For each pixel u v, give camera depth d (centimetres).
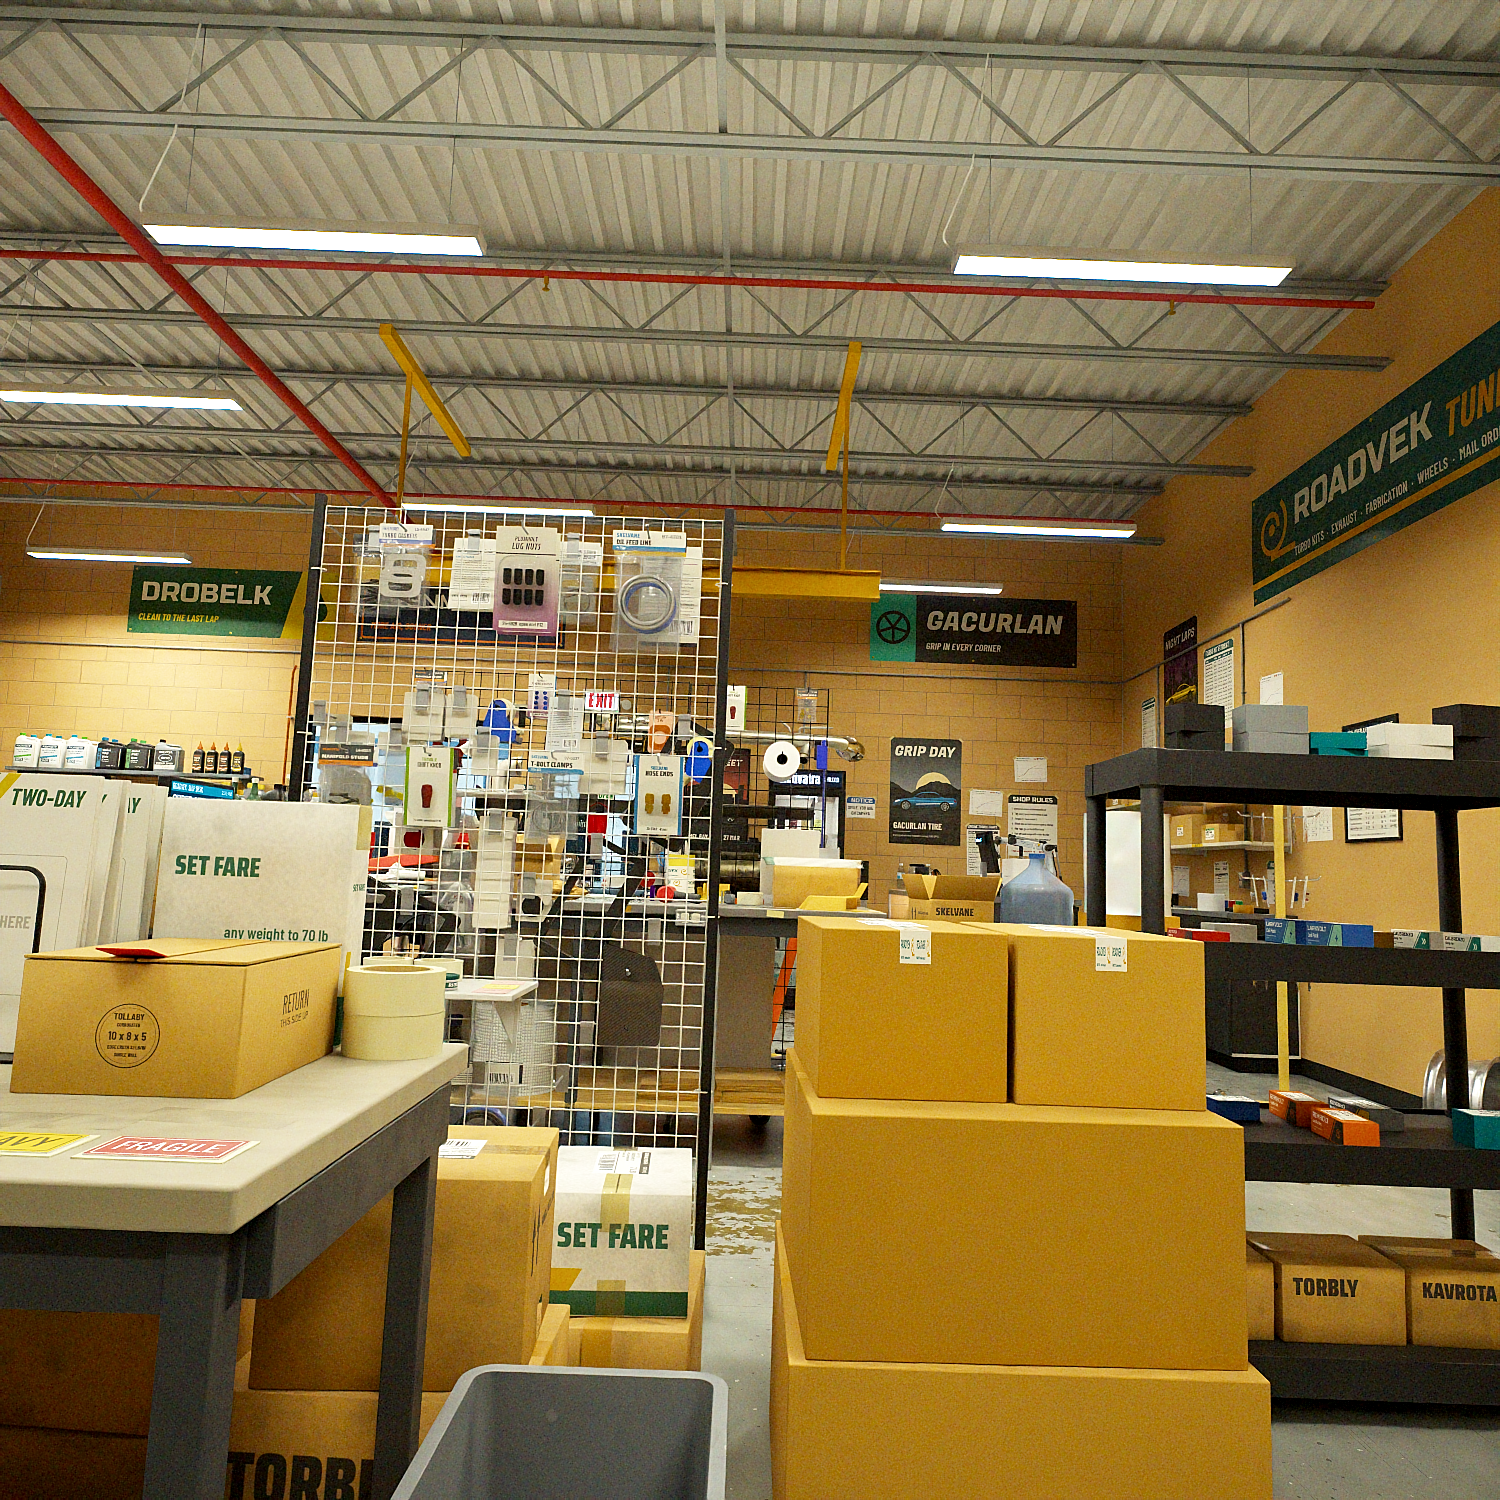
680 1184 182.4
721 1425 99.3
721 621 262.7
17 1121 85.0
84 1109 89.7
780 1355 164.1
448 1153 145.3
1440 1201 355.8
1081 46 392.0
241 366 683.6
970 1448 141.1
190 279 538.5
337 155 480.2
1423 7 374.0
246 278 585.5
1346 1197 356.4
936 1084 158.5
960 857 884.9
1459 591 475.9
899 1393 141.9
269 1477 128.6
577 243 537.8
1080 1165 147.6
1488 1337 211.7
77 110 386.9
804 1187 154.4
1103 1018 159.6
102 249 559.0
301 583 909.2
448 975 229.6
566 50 402.7
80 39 417.1
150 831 126.4
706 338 534.4
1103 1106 158.1
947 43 392.5
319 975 115.2
